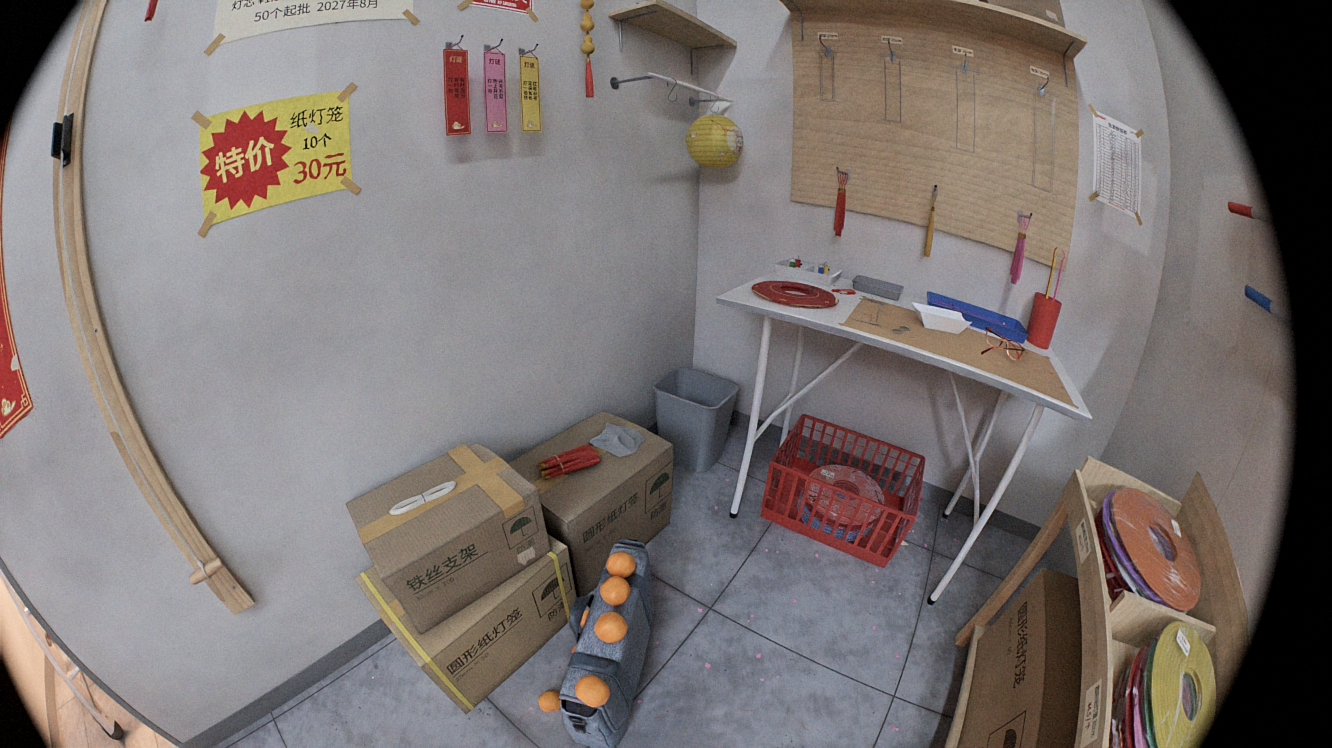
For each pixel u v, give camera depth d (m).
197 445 0.498
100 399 0.296
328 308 0.668
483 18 0.647
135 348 0.357
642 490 1.167
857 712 0.744
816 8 0.861
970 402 1.138
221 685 0.528
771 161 1.284
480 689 0.819
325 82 0.481
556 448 1.211
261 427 0.609
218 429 0.532
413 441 0.917
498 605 0.796
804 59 1.009
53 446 0.200
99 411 0.302
